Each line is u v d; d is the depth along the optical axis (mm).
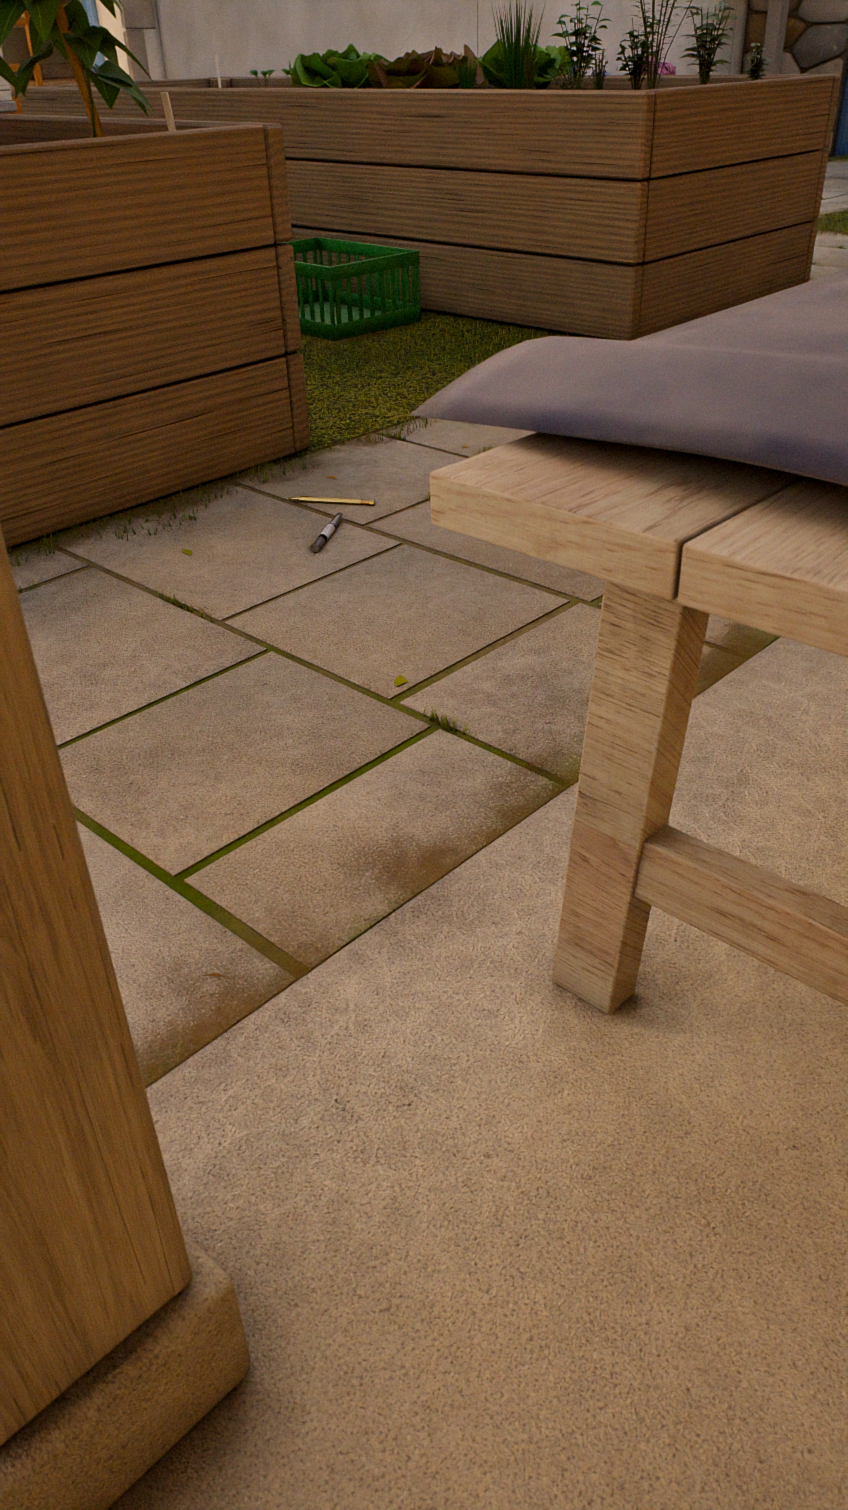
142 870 987
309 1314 638
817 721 1168
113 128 1929
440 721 1171
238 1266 664
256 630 1384
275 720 1199
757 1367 606
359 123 2856
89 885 413
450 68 2834
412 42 4844
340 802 1066
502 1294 645
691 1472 563
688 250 2627
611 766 712
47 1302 481
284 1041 813
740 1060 787
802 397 505
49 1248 469
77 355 1593
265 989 858
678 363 570
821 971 668
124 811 1063
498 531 525
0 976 397
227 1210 696
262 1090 775
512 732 1165
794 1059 786
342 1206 696
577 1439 577
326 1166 721
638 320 2580
